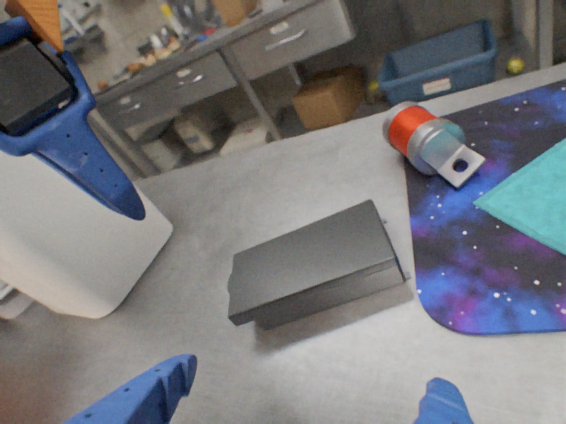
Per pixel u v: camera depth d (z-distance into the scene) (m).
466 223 0.206
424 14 1.811
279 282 0.210
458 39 1.680
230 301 0.217
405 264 0.208
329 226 0.227
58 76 0.139
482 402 0.141
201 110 2.662
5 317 0.391
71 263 0.280
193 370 0.104
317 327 0.203
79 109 0.147
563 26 1.695
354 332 0.190
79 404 0.244
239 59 1.543
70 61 0.141
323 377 0.179
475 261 0.185
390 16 1.860
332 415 0.164
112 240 0.310
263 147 0.424
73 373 0.272
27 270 0.267
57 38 0.132
